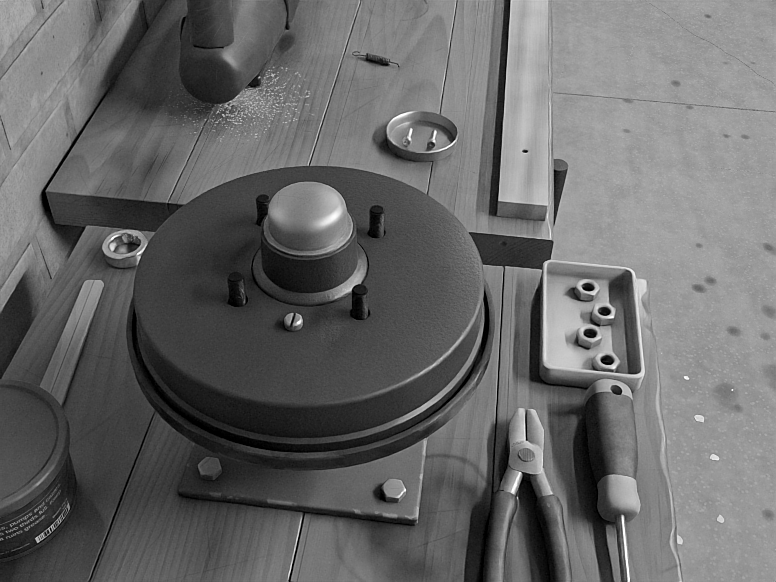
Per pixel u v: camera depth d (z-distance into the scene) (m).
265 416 0.495
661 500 0.618
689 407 1.761
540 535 0.597
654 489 0.624
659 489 0.624
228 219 0.589
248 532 0.595
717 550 1.542
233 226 0.584
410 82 0.988
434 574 0.575
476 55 1.031
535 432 0.640
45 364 0.694
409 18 1.089
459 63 1.018
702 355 1.857
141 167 0.871
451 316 0.534
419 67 1.010
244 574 0.573
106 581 0.568
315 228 0.513
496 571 0.563
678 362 1.843
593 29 2.813
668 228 2.141
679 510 1.596
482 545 0.590
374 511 0.598
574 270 0.760
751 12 2.913
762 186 2.263
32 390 0.592
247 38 0.897
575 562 0.583
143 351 0.550
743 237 2.123
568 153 2.347
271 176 0.626
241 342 0.514
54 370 0.684
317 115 0.939
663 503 0.616
